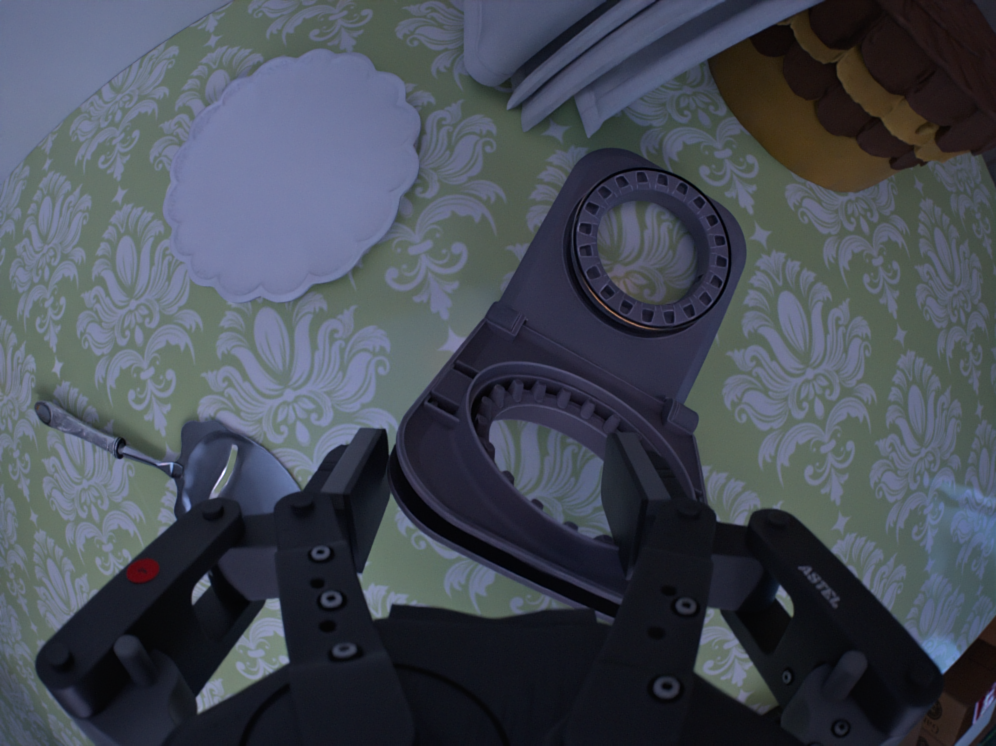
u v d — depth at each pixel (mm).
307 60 224
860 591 60
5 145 211
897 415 226
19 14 116
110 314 236
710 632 226
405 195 234
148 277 236
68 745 232
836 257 229
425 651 60
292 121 226
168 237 236
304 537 82
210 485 232
